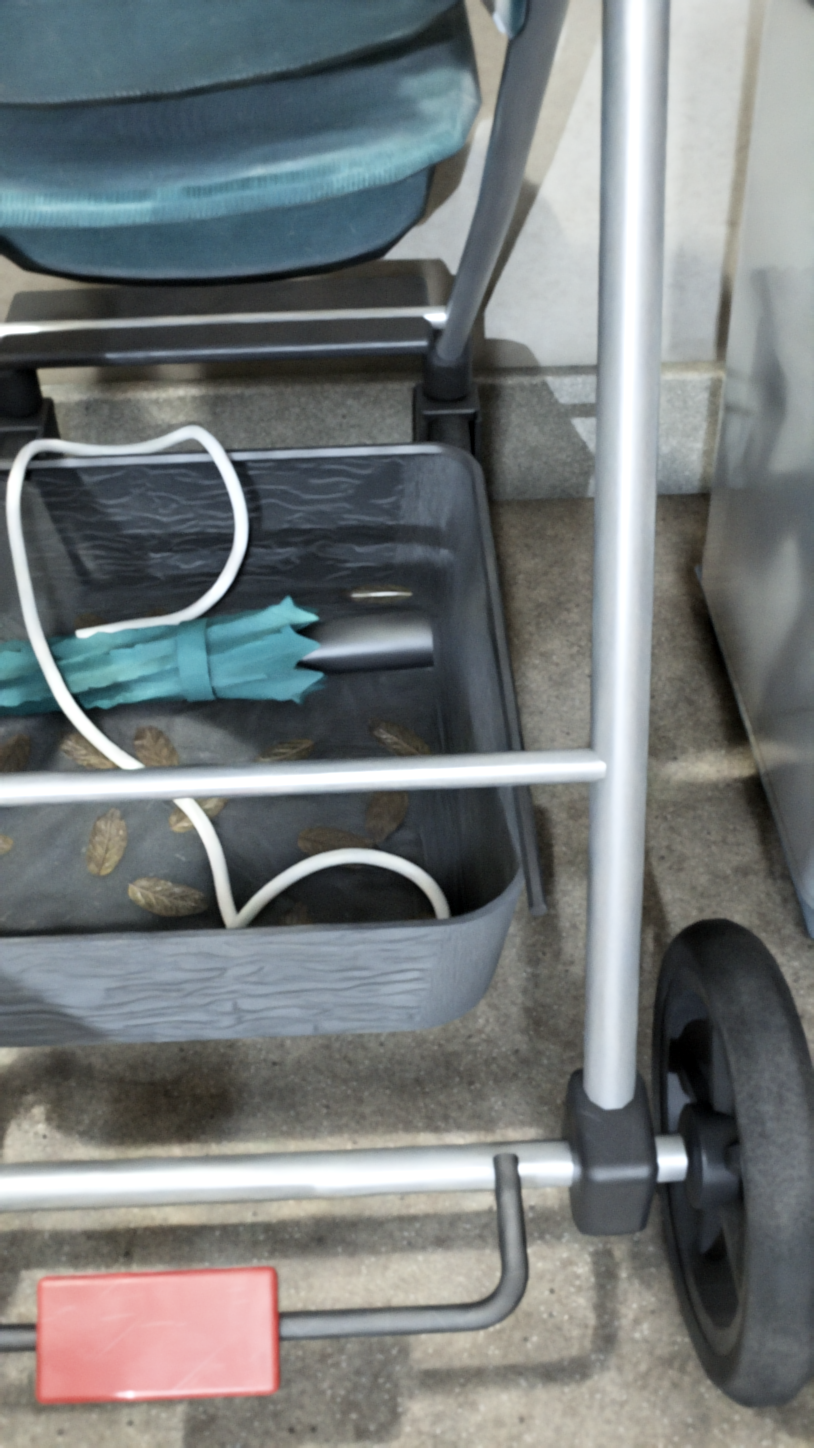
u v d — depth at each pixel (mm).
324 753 782
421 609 871
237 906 705
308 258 893
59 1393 556
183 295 985
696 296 1122
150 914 702
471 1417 670
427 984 615
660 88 472
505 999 847
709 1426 665
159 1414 673
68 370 1143
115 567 872
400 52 604
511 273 1101
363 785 564
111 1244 737
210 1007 623
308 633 785
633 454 516
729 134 1031
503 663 687
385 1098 799
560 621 1106
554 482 1217
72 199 545
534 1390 679
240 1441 663
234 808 753
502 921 599
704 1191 628
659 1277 719
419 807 751
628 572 532
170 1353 561
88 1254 733
